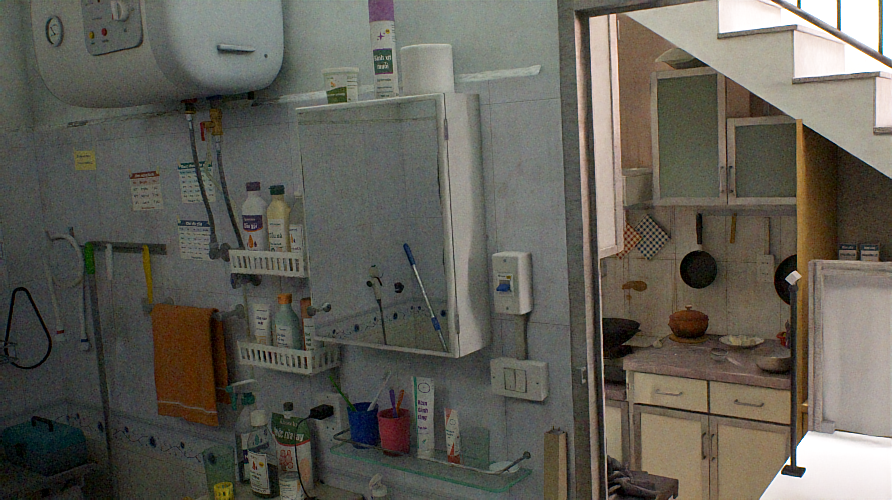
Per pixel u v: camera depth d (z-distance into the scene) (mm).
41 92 2770
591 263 1665
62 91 2089
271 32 1983
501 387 1754
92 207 2659
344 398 1955
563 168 1635
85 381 2842
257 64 1951
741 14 3158
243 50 1902
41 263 2854
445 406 1901
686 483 3563
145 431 2662
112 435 2717
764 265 3794
